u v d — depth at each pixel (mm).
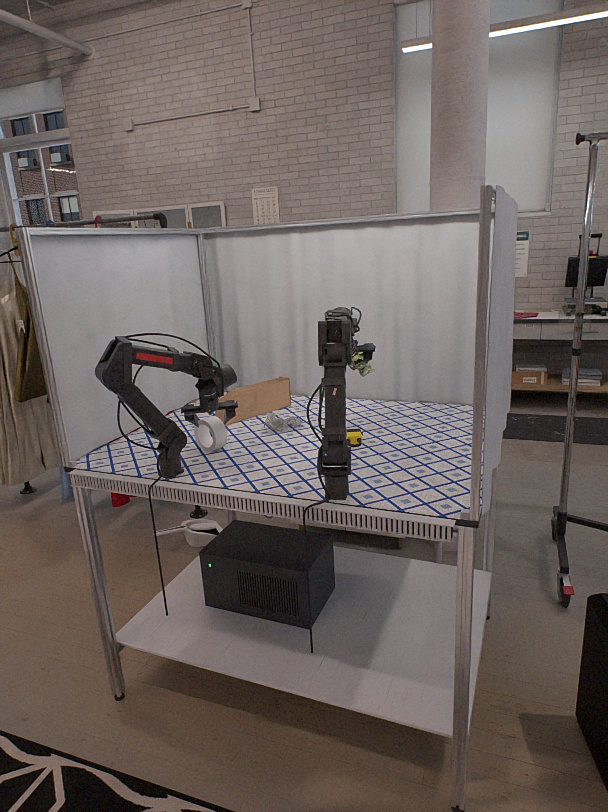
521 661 2039
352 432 1772
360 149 5328
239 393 2101
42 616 2458
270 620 1987
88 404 1815
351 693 1647
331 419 1396
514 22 3881
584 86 4567
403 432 1837
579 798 1537
